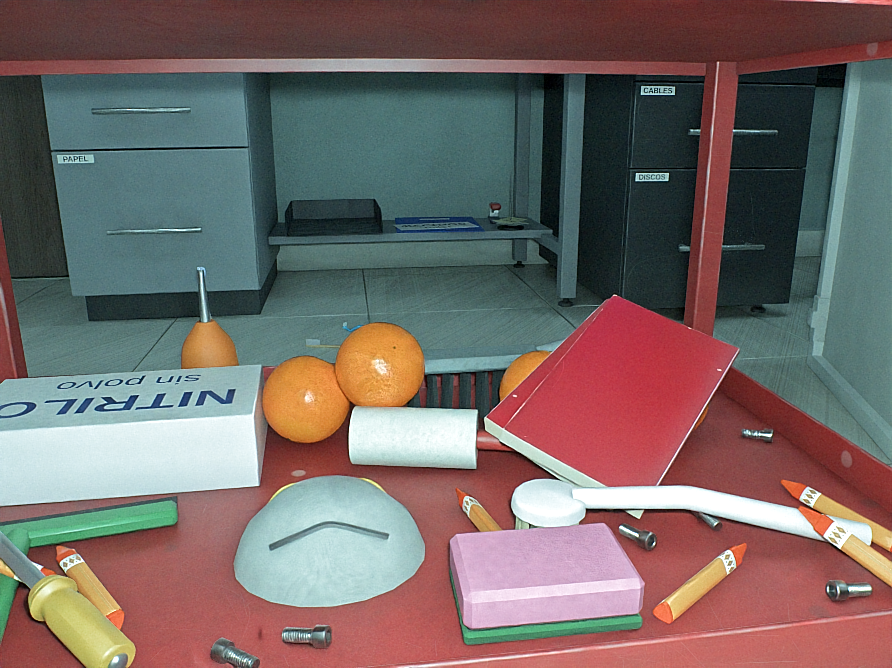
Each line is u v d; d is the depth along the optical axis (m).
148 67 0.642
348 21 0.418
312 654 0.380
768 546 0.475
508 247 2.316
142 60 0.640
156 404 0.560
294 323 1.664
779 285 1.675
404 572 0.443
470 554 0.414
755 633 0.352
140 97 1.517
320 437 0.615
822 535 0.452
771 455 0.606
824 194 2.425
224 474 0.550
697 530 0.495
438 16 0.400
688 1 0.347
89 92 1.500
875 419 1.047
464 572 0.398
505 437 0.537
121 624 0.397
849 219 1.227
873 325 1.103
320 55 0.629
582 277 1.897
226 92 1.538
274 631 0.398
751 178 1.591
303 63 0.659
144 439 0.531
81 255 1.591
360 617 0.410
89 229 1.578
